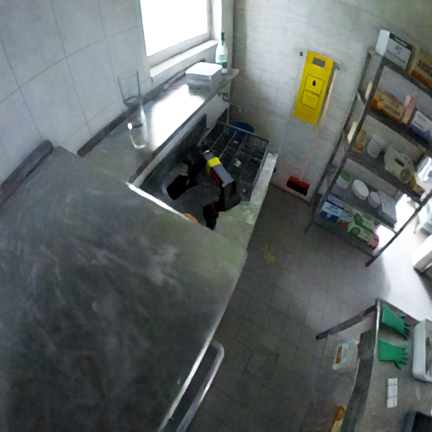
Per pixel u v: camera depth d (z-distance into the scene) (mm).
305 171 2054
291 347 1410
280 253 1934
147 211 397
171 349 254
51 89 534
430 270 1261
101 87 717
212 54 1403
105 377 232
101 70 681
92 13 527
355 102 1224
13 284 317
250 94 1924
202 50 1247
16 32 344
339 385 973
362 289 1540
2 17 284
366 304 1441
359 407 515
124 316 285
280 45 1409
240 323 1603
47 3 377
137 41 768
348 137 1341
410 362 483
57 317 283
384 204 1317
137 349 256
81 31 530
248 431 1083
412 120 765
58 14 428
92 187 453
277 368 1335
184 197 1299
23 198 464
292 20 1195
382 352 580
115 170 684
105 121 808
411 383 417
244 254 329
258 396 1234
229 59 1721
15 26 332
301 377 1246
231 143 1488
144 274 323
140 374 235
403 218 1904
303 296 1646
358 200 1457
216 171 818
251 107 2015
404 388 425
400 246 1683
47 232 388
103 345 259
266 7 1248
